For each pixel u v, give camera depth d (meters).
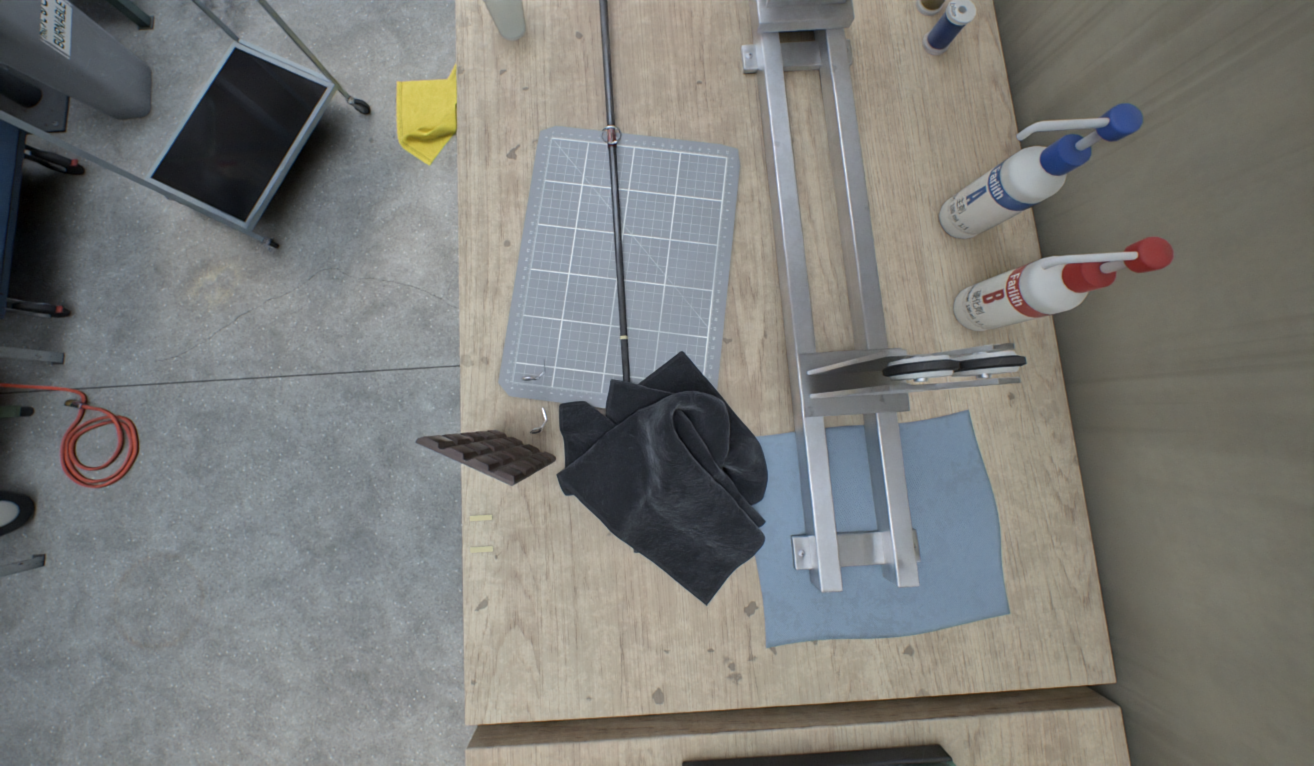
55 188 1.224
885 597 0.319
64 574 1.097
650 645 0.317
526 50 0.376
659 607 0.320
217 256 1.196
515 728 0.328
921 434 0.333
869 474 0.330
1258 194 0.231
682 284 0.347
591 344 0.342
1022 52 0.361
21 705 1.060
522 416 0.338
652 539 0.321
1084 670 0.313
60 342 1.170
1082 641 0.315
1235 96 0.237
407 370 1.153
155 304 1.181
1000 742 0.307
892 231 0.354
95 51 1.116
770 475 0.330
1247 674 0.246
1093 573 0.321
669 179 0.358
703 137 0.365
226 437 1.135
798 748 0.308
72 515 1.114
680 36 0.377
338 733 1.047
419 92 1.249
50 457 1.133
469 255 0.354
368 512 1.110
